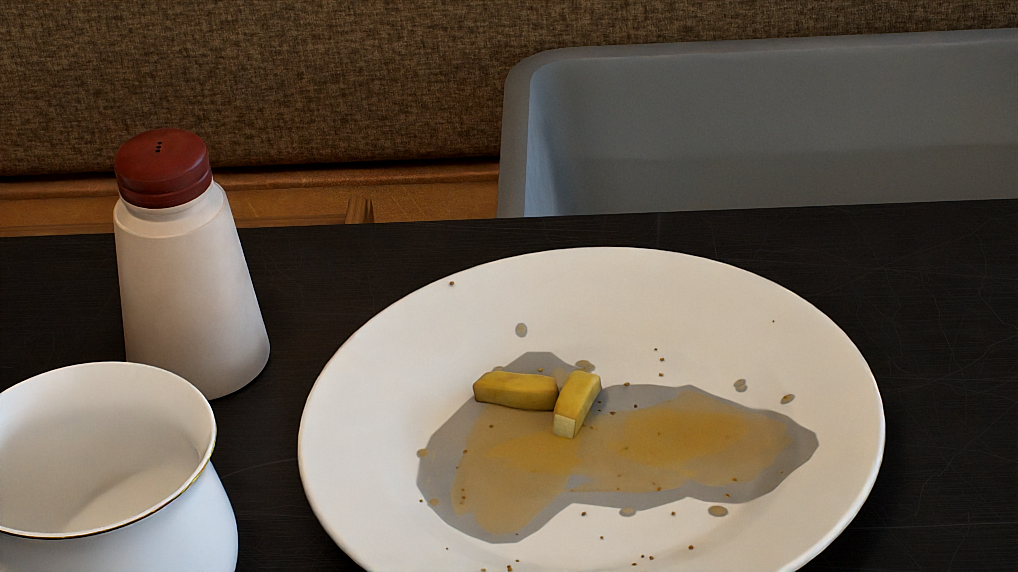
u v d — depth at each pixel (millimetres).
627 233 1026
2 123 1604
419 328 947
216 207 917
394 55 1559
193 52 1562
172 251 908
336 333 980
